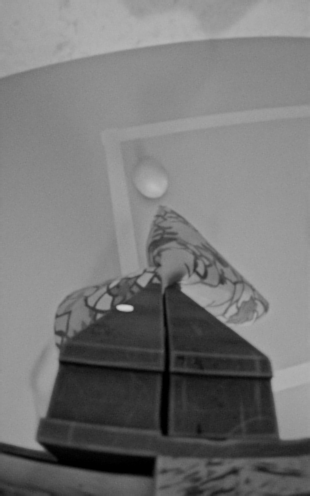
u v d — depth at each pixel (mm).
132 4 504
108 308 177
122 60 592
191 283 170
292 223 468
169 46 601
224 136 522
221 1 516
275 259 451
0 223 490
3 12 456
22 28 503
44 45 553
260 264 450
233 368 70
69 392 66
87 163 517
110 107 553
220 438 60
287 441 56
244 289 219
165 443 56
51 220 487
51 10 482
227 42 601
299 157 504
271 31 594
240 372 69
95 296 191
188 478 51
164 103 550
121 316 98
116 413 63
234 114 536
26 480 53
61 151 527
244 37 606
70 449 57
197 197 488
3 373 417
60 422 58
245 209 478
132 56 595
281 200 480
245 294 221
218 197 486
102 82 575
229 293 201
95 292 197
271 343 415
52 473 55
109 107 553
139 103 553
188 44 601
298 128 523
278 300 433
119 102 556
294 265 447
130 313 102
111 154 519
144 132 531
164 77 571
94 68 589
